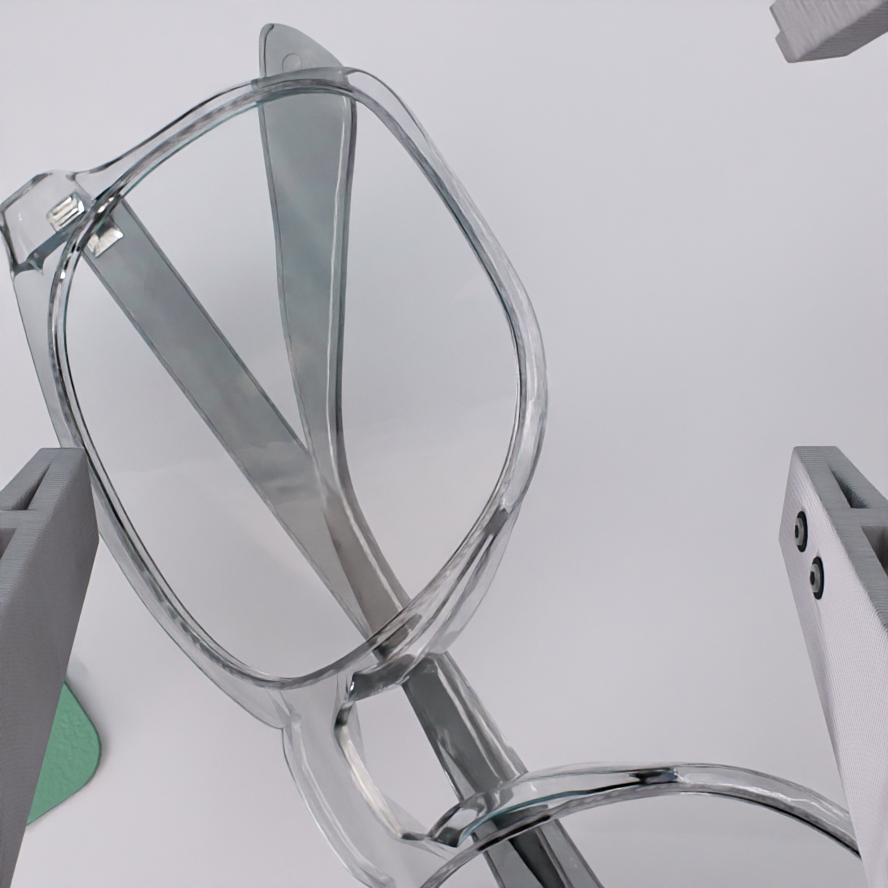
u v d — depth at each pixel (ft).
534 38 0.638
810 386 0.611
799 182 0.630
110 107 0.620
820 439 0.607
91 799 0.560
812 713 0.583
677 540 0.594
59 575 0.410
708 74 0.639
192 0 0.632
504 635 0.582
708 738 0.578
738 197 0.627
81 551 0.435
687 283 0.618
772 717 0.581
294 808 0.563
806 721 0.582
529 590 0.586
